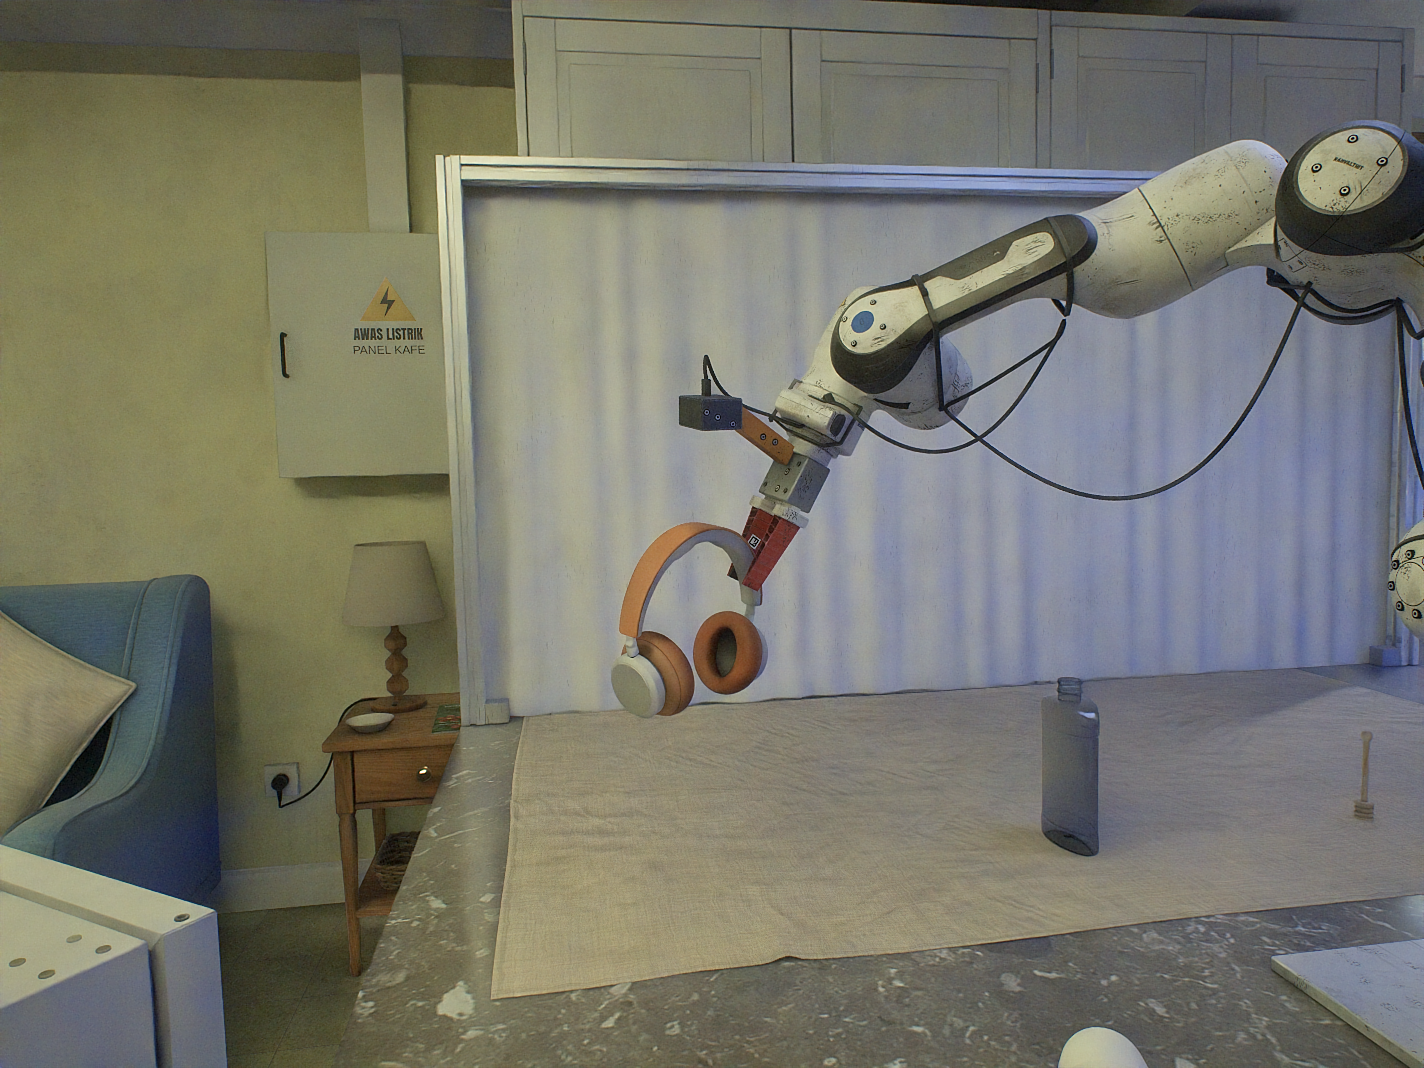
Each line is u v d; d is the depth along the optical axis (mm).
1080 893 988
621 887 1028
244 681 2587
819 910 965
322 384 2433
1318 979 797
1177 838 1121
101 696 2099
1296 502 1949
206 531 2545
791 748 1505
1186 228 860
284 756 2618
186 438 2520
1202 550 1932
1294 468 1943
